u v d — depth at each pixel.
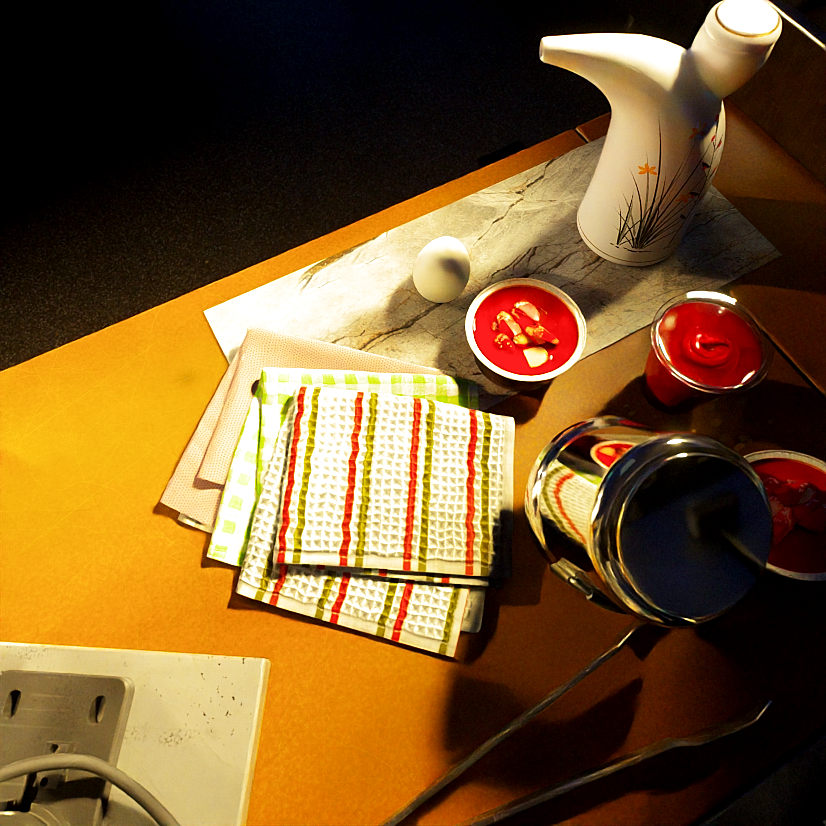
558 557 0.366
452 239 0.467
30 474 0.429
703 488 0.303
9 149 1.749
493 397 0.451
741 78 0.373
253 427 0.428
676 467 0.300
